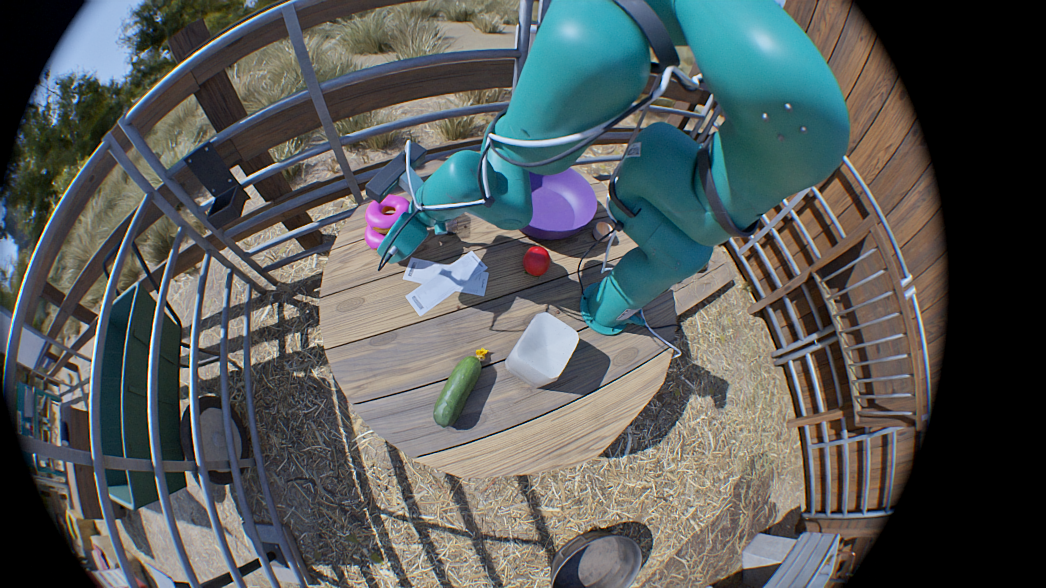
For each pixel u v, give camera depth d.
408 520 0.800
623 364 0.494
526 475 0.892
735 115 0.075
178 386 0.666
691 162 0.184
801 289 0.793
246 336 0.983
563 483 0.867
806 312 0.762
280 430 0.938
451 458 0.423
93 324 0.644
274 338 1.140
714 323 1.153
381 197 0.369
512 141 0.210
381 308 0.555
